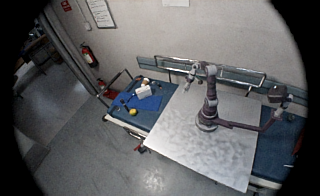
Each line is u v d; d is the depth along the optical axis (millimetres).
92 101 2521
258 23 728
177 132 956
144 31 1204
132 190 1438
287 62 791
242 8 714
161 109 1136
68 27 1694
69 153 1876
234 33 854
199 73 1147
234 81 1024
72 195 1474
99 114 2273
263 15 676
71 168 1716
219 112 997
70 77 3285
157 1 932
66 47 1809
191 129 952
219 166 763
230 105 1018
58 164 1782
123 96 1316
